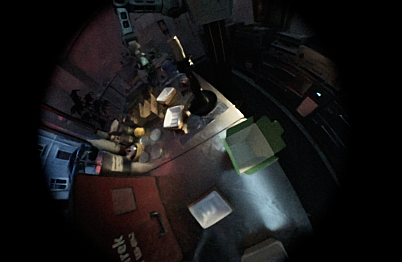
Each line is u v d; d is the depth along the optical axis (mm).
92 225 70
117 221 121
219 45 620
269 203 177
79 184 95
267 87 1095
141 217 183
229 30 929
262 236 136
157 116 510
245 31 745
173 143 392
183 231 223
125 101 937
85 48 763
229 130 196
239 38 914
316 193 428
